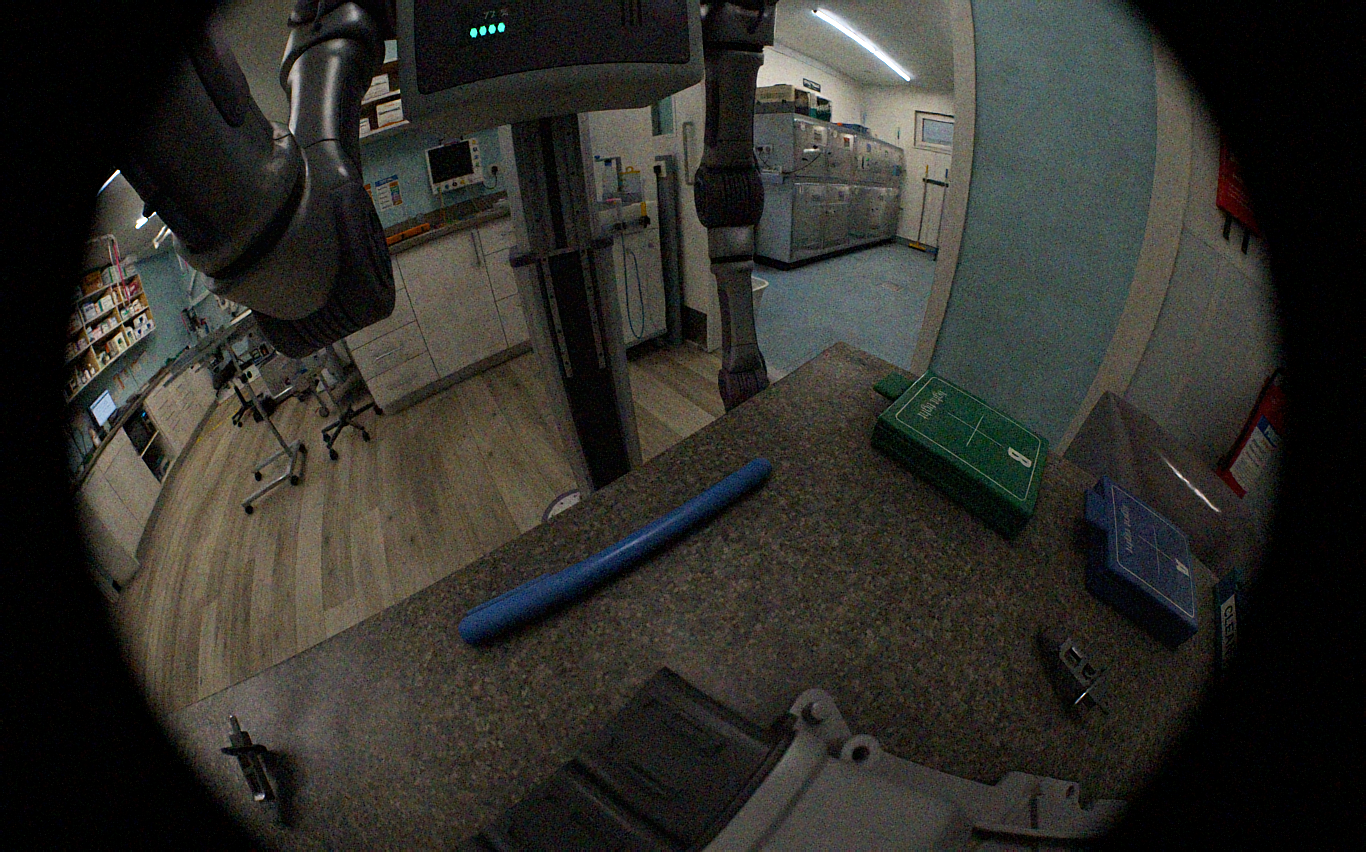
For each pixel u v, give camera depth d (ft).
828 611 0.355
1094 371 1.972
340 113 0.424
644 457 4.695
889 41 6.192
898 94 10.850
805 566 0.407
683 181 5.163
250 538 3.092
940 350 3.467
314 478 4.360
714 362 6.455
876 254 12.968
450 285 5.431
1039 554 0.336
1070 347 2.147
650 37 0.727
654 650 0.338
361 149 4.068
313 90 0.347
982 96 1.744
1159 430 1.052
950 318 3.216
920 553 0.393
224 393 8.138
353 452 4.916
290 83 0.315
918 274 11.005
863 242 13.003
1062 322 2.147
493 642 0.335
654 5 0.657
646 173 5.702
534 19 0.580
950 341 3.321
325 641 0.281
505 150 1.286
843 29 6.094
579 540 0.458
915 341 6.895
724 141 1.324
